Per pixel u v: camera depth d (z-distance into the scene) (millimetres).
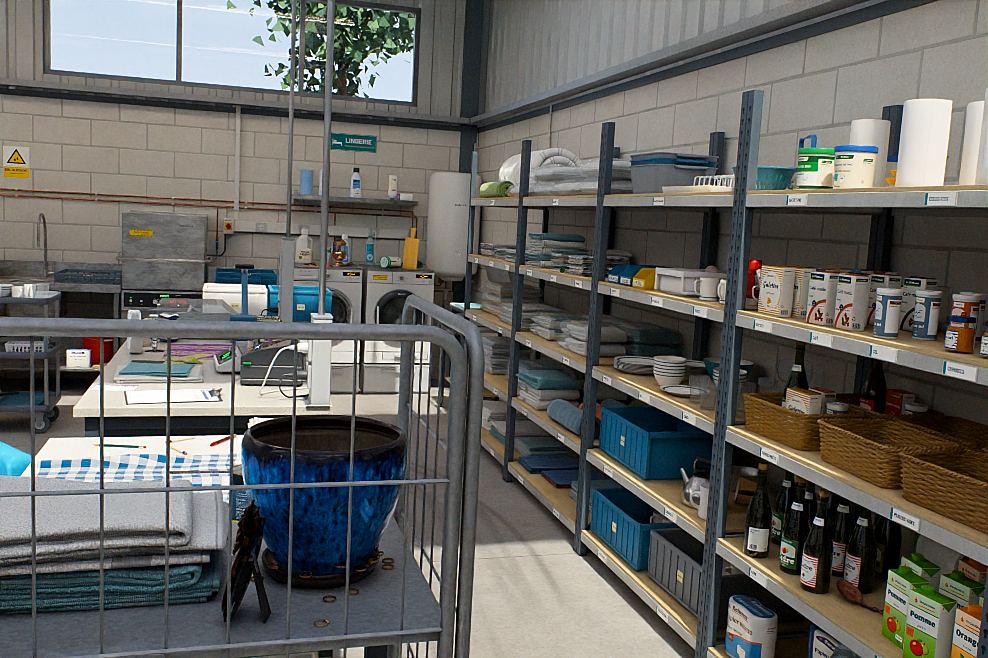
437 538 4468
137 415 3020
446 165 8557
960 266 2899
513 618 3617
